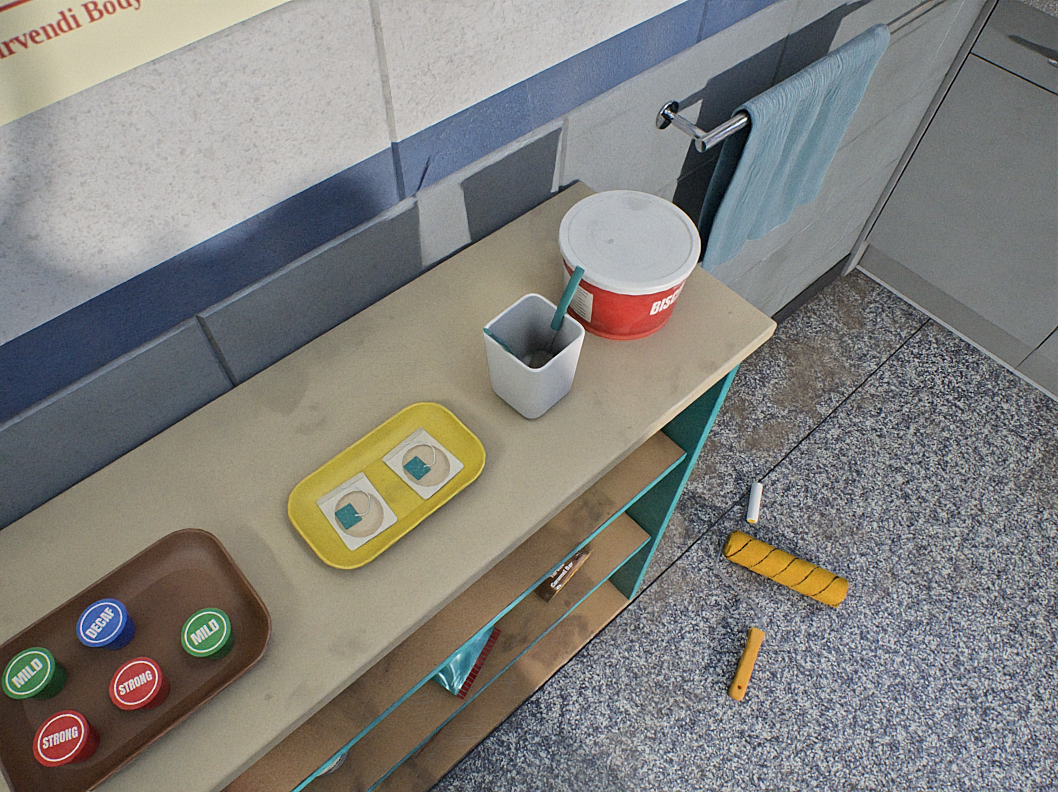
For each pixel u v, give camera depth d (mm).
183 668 555
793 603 1620
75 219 496
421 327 753
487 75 675
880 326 2076
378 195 680
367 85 590
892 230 1966
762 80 1052
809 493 1774
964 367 2002
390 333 747
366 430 683
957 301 2008
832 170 1528
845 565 1673
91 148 473
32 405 573
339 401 700
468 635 875
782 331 2056
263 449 669
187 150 520
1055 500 1779
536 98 743
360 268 728
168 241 558
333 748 802
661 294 693
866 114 1448
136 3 433
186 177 533
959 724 1486
